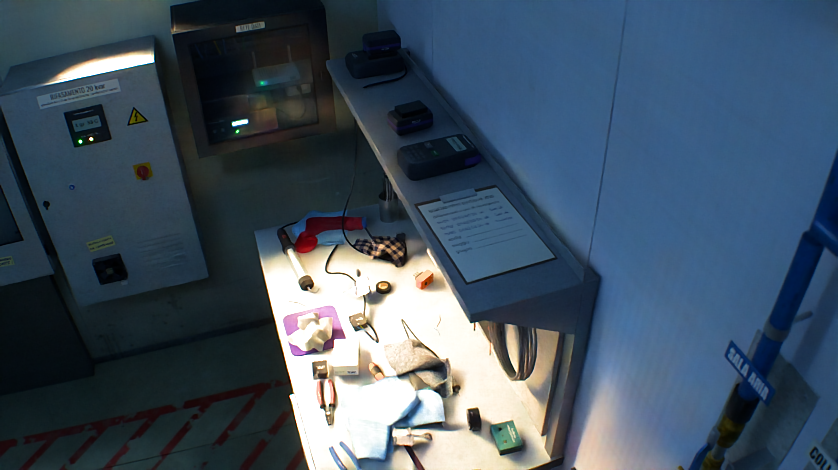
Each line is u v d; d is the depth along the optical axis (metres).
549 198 1.596
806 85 0.785
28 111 2.187
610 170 1.305
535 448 1.853
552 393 1.701
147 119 2.371
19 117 2.186
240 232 3.129
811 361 0.870
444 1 1.966
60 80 2.184
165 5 2.421
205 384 3.187
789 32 0.790
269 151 2.938
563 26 1.348
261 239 2.621
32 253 2.531
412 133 1.923
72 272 2.619
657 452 1.339
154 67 2.271
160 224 2.639
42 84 2.169
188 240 2.727
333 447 1.869
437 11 2.043
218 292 3.285
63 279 2.938
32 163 2.300
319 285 2.408
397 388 2.006
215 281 3.241
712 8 0.920
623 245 1.318
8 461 2.777
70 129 2.274
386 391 2.007
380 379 2.033
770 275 0.927
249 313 3.429
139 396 3.120
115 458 2.832
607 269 1.400
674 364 1.222
